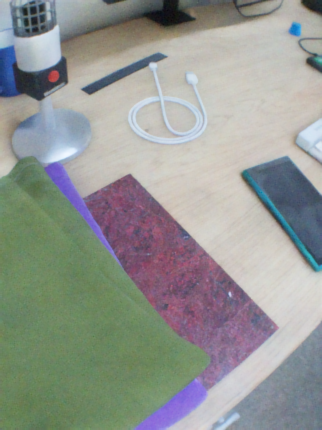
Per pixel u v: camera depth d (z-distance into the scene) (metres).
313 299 0.357
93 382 0.250
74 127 0.467
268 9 0.853
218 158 0.470
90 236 0.339
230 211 0.420
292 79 0.614
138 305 0.304
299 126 0.527
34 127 0.463
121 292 0.306
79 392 0.243
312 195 0.429
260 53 0.666
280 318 0.344
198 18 0.754
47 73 0.373
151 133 0.492
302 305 0.352
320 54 0.706
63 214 0.352
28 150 0.441
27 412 0.234
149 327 0.282
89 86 0.553
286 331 0.335
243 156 0.476
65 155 0.444
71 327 0.288
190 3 0.839
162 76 0.581
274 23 0.786
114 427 0.223
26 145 0.445
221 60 0.630
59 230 0.342
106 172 0.445
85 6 0.670
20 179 0.389
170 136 0.490
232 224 0.409
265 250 0.391
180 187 0.437
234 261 0.381
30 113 0.511
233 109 0.537
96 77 0.572
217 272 0.369
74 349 0.274
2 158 0.453
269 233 0.405
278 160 0.461
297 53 0.690
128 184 0.431
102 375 0.255
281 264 0.381
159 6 0.790
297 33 0.744
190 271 0.368
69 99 0.533
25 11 0.315
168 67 0.601
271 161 0.459
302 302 0.355
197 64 0.614
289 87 0.595
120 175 0.443
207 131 0.501
